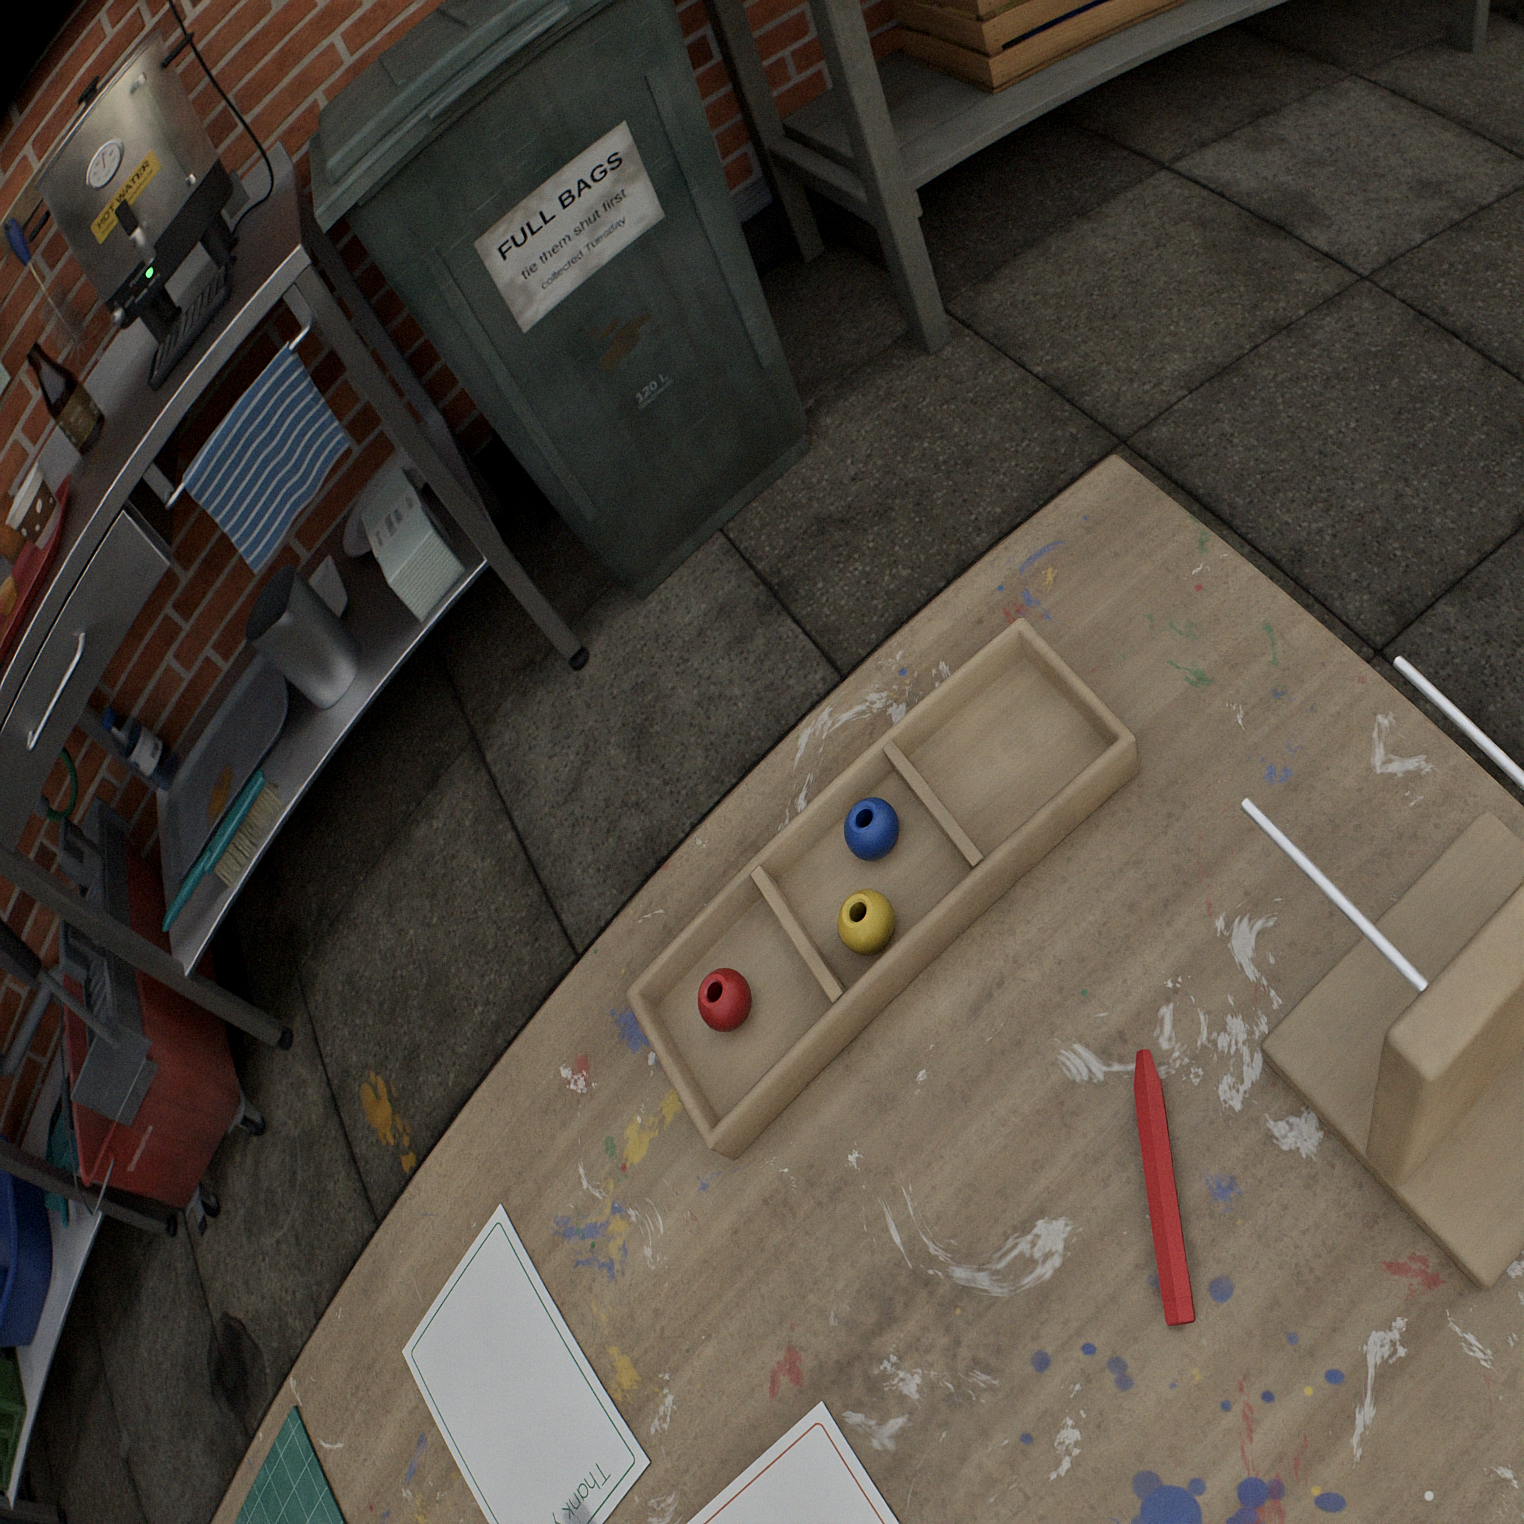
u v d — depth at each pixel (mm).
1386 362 1535
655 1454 402
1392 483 1463
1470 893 451
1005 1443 407
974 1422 410
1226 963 459
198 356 568
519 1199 431
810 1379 413
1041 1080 446
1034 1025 453
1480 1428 409
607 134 840
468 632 1453
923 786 457
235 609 1118
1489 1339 418
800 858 468
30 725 549
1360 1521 400
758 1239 428
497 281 866
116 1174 910
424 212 710
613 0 690
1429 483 1464
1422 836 474
